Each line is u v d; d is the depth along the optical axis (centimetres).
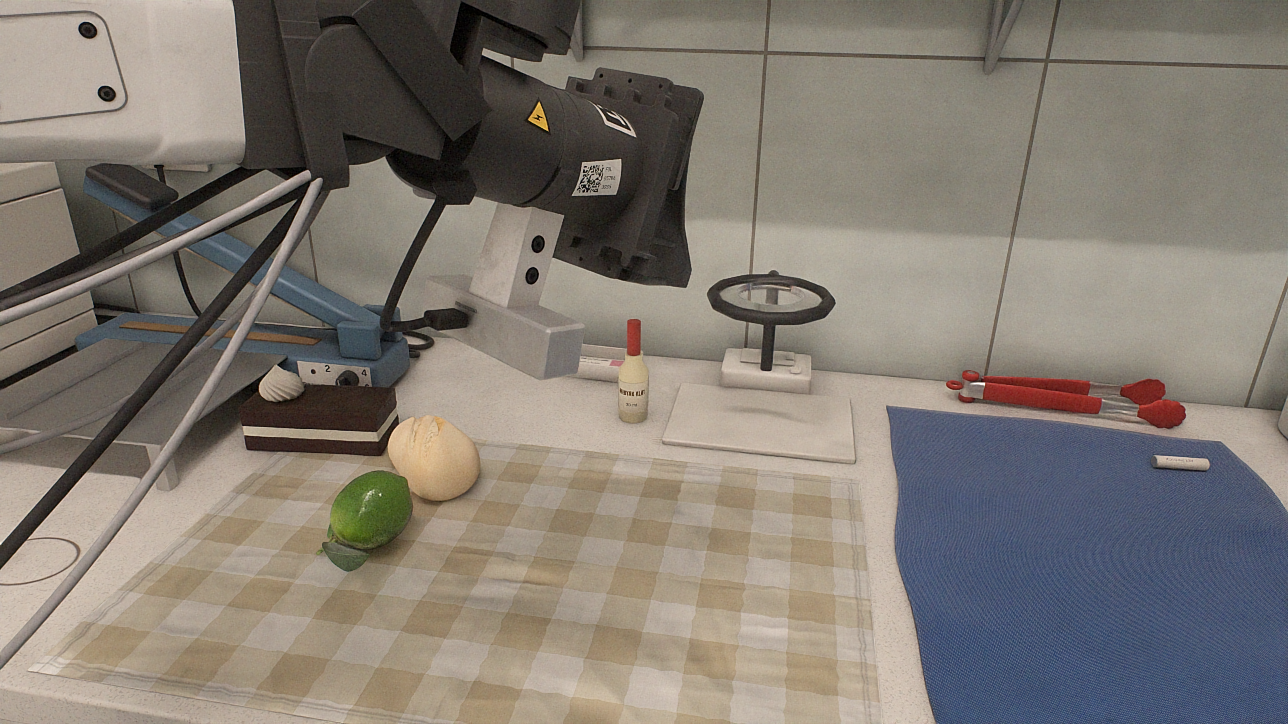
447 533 63.1
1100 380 86.2
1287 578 59.4
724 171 84.8
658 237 46.8
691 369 90.7
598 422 79.5
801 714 48.0
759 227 86.4
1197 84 74.3
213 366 78.8
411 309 97.6
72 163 98.1
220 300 27.3
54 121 24.1
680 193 45.9
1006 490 69.2
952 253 83.9
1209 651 52.7
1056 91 76.5
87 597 56.2
